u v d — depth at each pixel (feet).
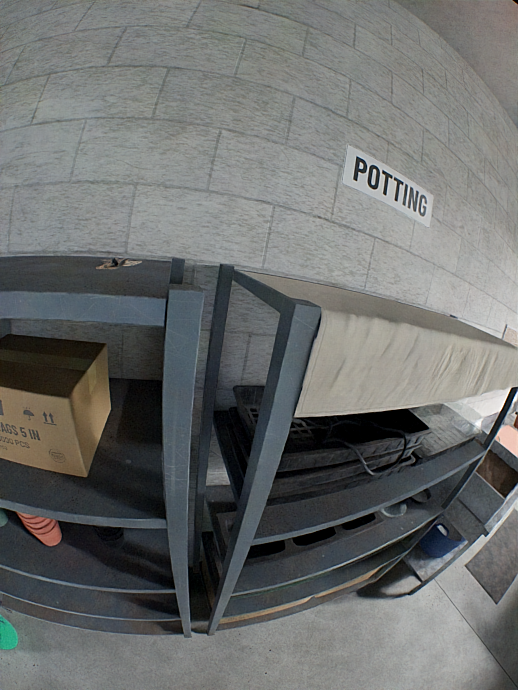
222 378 2.937
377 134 2.323
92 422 1.498
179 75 1.580
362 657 2.428
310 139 2.199
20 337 1.553
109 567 1.660
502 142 2.817
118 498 1.259
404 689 1.304
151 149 1.859
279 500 1.831
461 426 3.244
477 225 3.310
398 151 2.470
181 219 2.208
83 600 1.890
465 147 2.667
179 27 1.257
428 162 2.626
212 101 1.802
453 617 2.751
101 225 1.996
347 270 2.892
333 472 1.790
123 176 1.885
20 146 1.343
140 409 2.119
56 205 1.764
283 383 1.076
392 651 2.403
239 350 2.871
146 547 2.012
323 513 1.826
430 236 3.075
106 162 1.775
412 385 1.345
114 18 0.929
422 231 3.004
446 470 2.378
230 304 2.654
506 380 2.013
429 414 3.581
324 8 1.341
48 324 2.137
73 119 1.457
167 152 1.916
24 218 1.678
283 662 2.497
